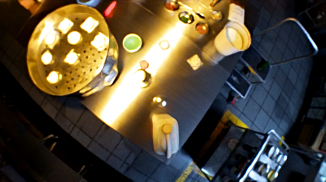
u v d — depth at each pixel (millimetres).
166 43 855
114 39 765
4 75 1351
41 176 792
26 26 737
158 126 634
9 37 1362
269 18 2008
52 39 623
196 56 914
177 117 883
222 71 940
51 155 1071
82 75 668
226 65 946
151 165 1631
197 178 1711
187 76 901
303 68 2113
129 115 841
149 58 870
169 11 900
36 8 750
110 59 641
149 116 859
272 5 2048
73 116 1512
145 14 875
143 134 849
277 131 1941
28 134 1026
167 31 892
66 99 1505
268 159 1030
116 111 831
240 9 925
